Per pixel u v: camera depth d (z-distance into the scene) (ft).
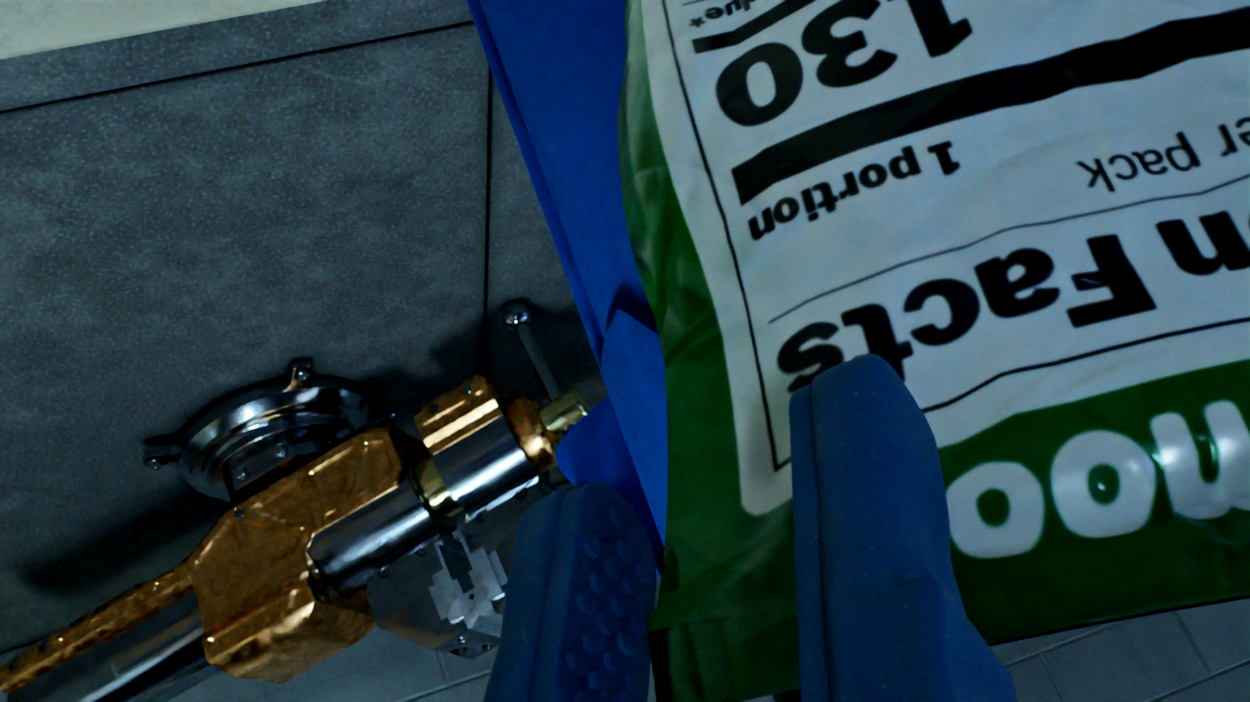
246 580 6.989
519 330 7.317
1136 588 0.446
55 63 4.593
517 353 8.028
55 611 8.901
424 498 6.996
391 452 6.993
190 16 1.464
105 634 7.178
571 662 0.430
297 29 4.886
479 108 5.722
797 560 0.391
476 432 6.921
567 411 6.991
